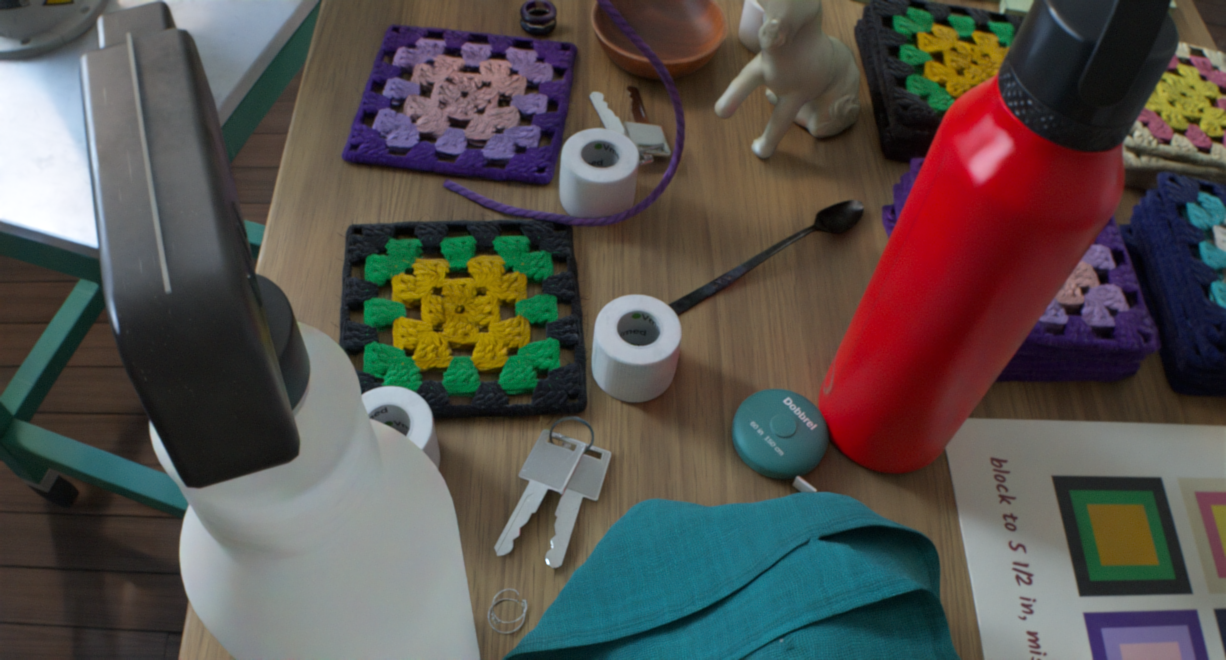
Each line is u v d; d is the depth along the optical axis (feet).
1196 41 2.137
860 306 1.395
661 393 1.621
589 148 1.733
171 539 4.204
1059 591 1.490
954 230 1.099
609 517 1.531
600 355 1.554
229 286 0.505
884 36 1.889
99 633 4.010
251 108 2.323
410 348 1.634
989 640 1.453
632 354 1.524
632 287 1.724
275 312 0.651
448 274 1.727
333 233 1.763
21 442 3.620
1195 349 1.626
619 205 1.746
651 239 1.773
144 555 4.168
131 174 0.526
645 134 1.852
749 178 1.847
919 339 1.265
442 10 2.046
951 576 1.501
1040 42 0.899
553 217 1.745
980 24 1.934
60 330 3.847
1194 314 1.600
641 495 1.549
